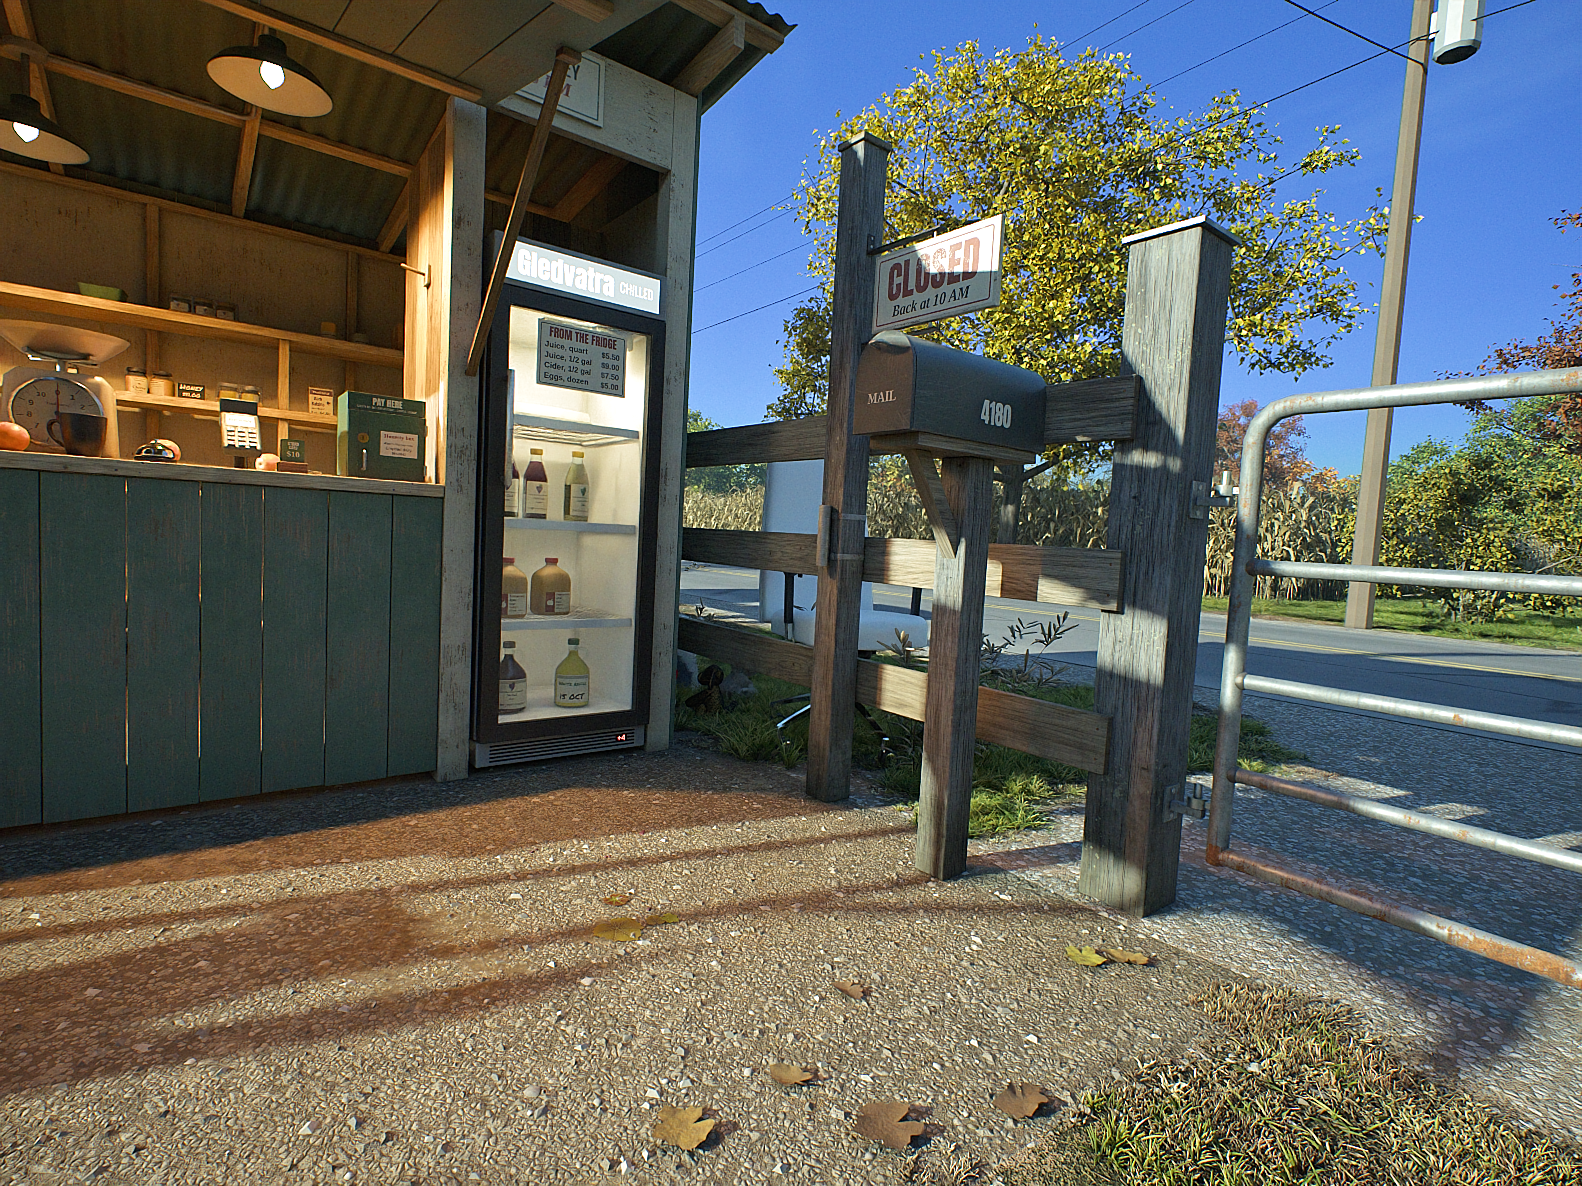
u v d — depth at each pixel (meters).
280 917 1.537
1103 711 1.803
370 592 2.224
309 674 2.148
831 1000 1.359
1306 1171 1.027
